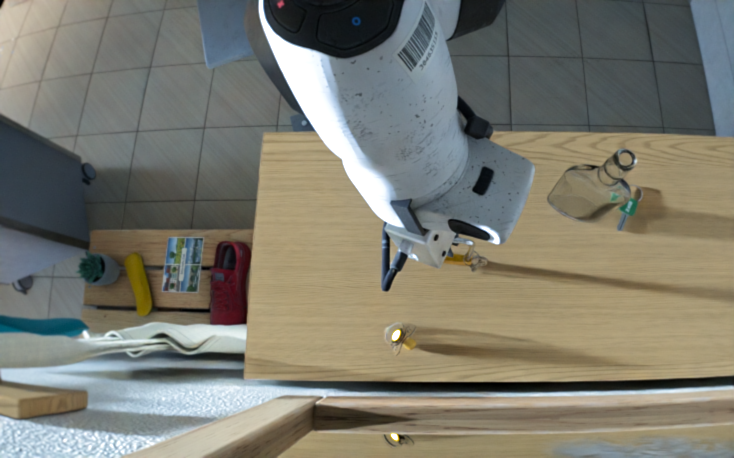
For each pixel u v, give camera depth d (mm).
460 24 283
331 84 189
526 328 567
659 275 579
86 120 1660
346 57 179
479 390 587
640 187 603
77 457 227
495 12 284
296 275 580
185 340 590
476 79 1680
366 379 555
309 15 176
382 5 176
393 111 206
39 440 247
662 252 585
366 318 569
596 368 557
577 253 585
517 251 586
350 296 575
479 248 587
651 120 1649
